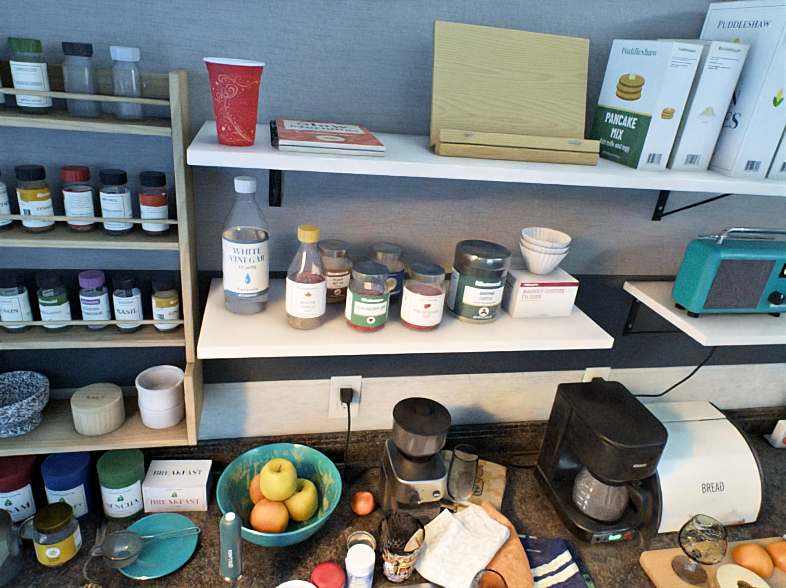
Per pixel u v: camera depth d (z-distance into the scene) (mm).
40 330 967
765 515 1289
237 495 1130
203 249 1029
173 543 1048
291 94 944
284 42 906
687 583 1071
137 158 936
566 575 1037
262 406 1209
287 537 993
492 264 934
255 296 917
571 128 928
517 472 1338
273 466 1074
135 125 820
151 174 890
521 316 1027
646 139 891
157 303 971
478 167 790
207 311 928
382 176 1040
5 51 832
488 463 1284
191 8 858
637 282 1266
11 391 1034
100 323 943
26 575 969
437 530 1078
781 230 1090
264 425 1232
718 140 963
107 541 998
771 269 1076
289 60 920
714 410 1357
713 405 1376
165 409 1030
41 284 924
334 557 1066
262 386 1183
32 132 886
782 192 924
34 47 784
